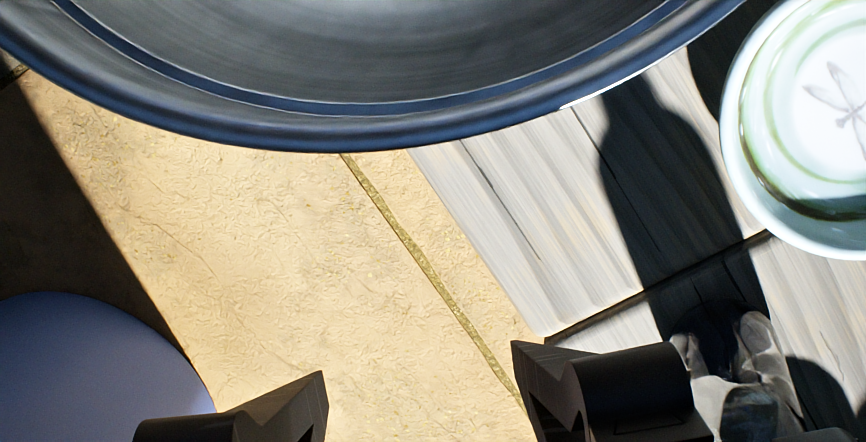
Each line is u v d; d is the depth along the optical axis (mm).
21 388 1215
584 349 366
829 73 302
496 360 1384
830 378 358
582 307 359
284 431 210
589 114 327
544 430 223
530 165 338
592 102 326
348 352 1406
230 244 1354
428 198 1287
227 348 1431
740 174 305
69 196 1356
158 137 1298
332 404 1449
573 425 188
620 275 351
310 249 1341
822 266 339
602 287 354
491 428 1431
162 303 1412
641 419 172
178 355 1436
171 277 1390
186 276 1386
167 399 1366
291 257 1350
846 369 355
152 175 1324
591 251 349
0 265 1423
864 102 304
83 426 1215
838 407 363
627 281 352
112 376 1310
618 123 327
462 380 1401
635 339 361
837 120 308
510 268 356
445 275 1332
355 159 1278
